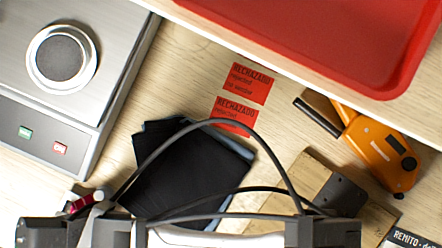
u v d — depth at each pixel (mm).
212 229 1209
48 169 1224
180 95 1231
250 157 1212
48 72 1101
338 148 1226
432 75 770
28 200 1222
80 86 1114
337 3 771
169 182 1206
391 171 1180
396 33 770
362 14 771
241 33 732
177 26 1237
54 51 1103
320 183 1209
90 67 1121
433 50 771
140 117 1229
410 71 730
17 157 1226
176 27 1236
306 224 741
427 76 770
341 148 1226
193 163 1207
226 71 1233
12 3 1133
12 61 1128
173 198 1205
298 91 1231
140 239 814
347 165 1225
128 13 1132
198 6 733
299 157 1211
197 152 1206
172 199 1205
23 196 1222
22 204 1222
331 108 1229
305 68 770
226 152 1200
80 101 1125
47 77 1101
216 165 1206
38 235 850
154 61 1234
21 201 1222
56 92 1113
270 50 735
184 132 880
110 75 1127
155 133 1219
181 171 1207
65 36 1104
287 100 1230
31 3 1133
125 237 836
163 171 1207
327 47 769
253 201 1222
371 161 1181
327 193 1198
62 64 1102
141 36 1148
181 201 1204
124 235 835
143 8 1132
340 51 769
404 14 771
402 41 769
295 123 1228
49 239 856
